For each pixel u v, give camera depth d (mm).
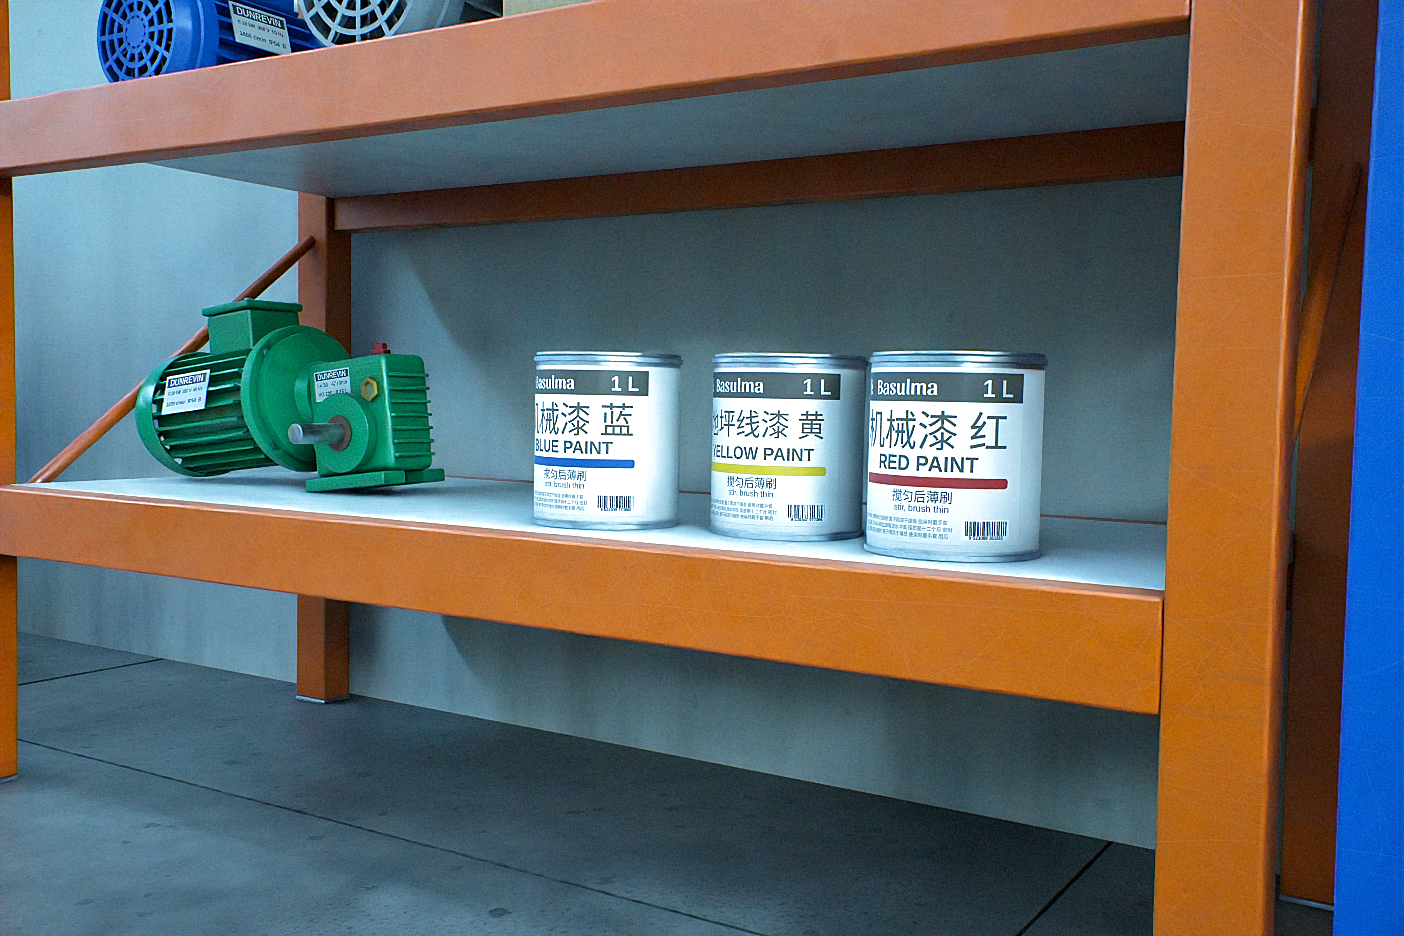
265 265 1690
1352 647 611
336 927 926
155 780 1264
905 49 716
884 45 723
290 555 993
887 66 737
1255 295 627
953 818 1193
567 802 1215
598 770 1320
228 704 1569
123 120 1078
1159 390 1107
